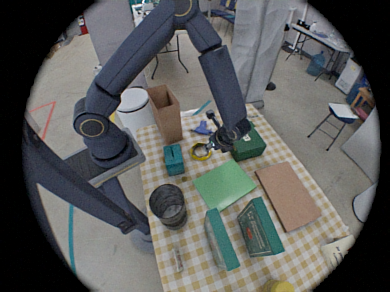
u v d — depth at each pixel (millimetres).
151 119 1463
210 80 337
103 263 1054
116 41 1463
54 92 2460
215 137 492
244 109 382
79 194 203
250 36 1403
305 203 617
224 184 678
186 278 479
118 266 1052
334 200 1374
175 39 3886
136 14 2937
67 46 4111
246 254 525
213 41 285
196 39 283
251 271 491
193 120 934
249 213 466
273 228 385
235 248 538
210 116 513
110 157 437
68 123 1964
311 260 501
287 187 661
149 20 257
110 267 1042
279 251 352
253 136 759
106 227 1220
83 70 2914
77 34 4932
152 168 732
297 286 450
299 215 587
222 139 465
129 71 298
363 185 1456
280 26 1401
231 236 563
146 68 2866
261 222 396
